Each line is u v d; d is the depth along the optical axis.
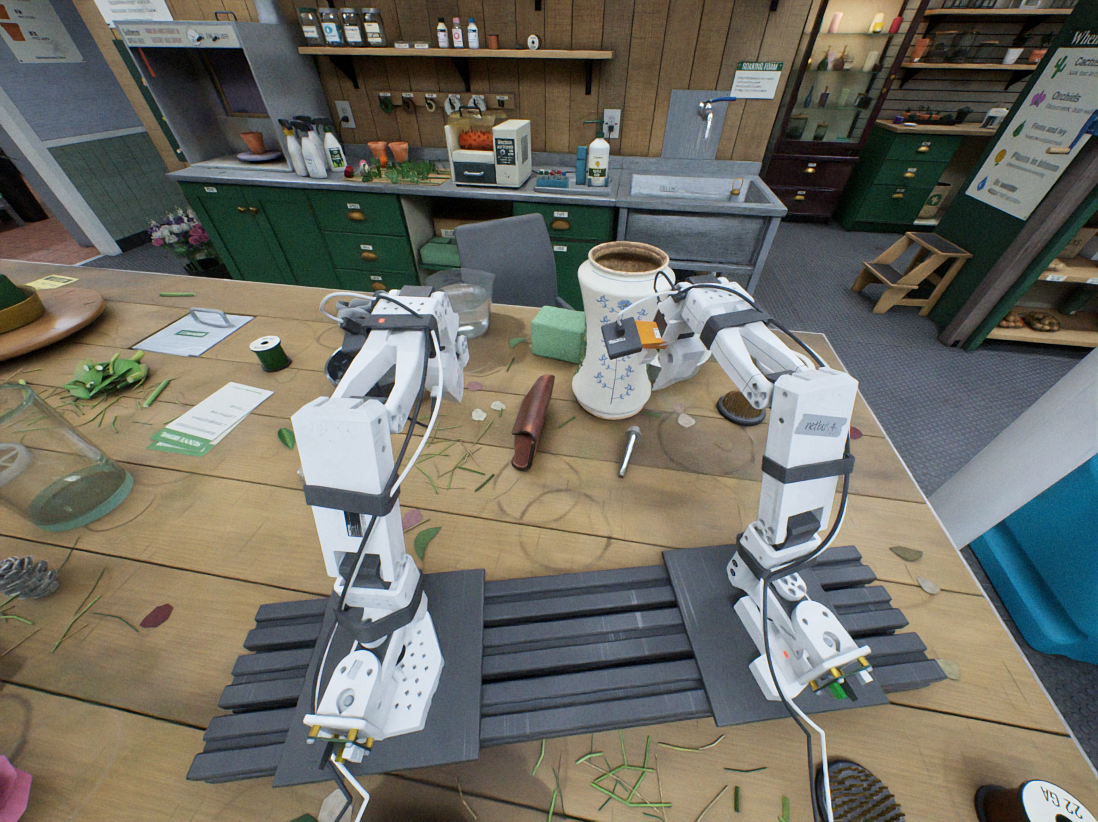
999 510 1.112
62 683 0.391
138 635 0.423
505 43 1.911
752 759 0.354
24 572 0.423
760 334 0.346
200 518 0.528
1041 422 0.974
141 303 0.962
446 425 0.662
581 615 0.426
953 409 2.046
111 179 3.324
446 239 2.232
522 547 0.502
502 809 0.329
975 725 0.374
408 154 2.289
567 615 0.413
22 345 0.761
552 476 0.585
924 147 3.498
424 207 2.156
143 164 3.530
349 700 0.288
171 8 2.036
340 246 2.126
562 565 0.485
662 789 0.339
